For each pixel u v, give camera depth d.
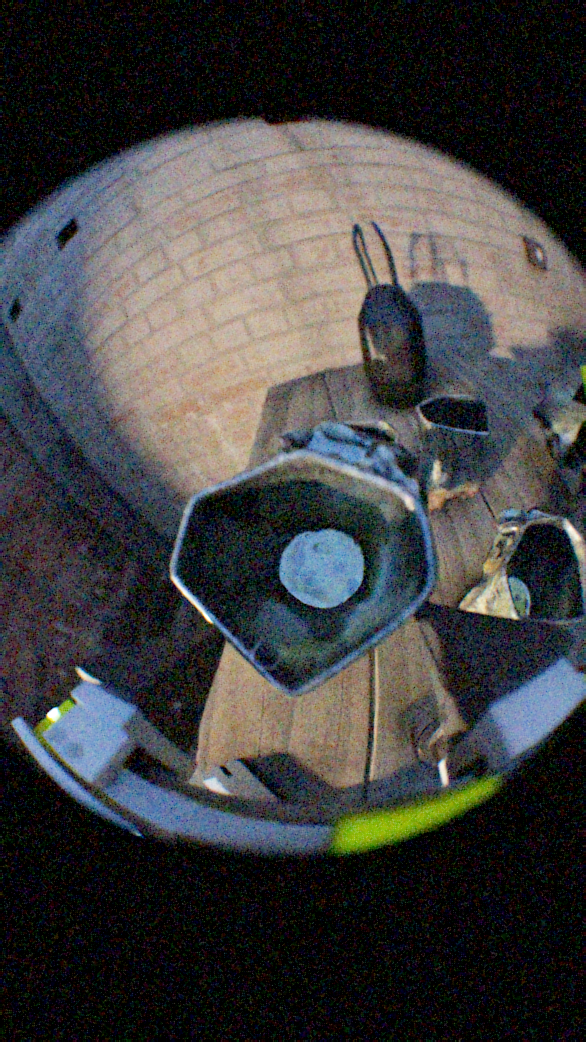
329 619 0.110
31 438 0.653
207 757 0.115
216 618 0.072
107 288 0.421
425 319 0.490
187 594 0.076
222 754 0.118
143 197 0.184
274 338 0.606
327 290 0.482
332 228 0.329
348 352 0.617
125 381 0.699
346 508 0.104
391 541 0.081
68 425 0.829
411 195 0.173
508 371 0.516
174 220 0.289
